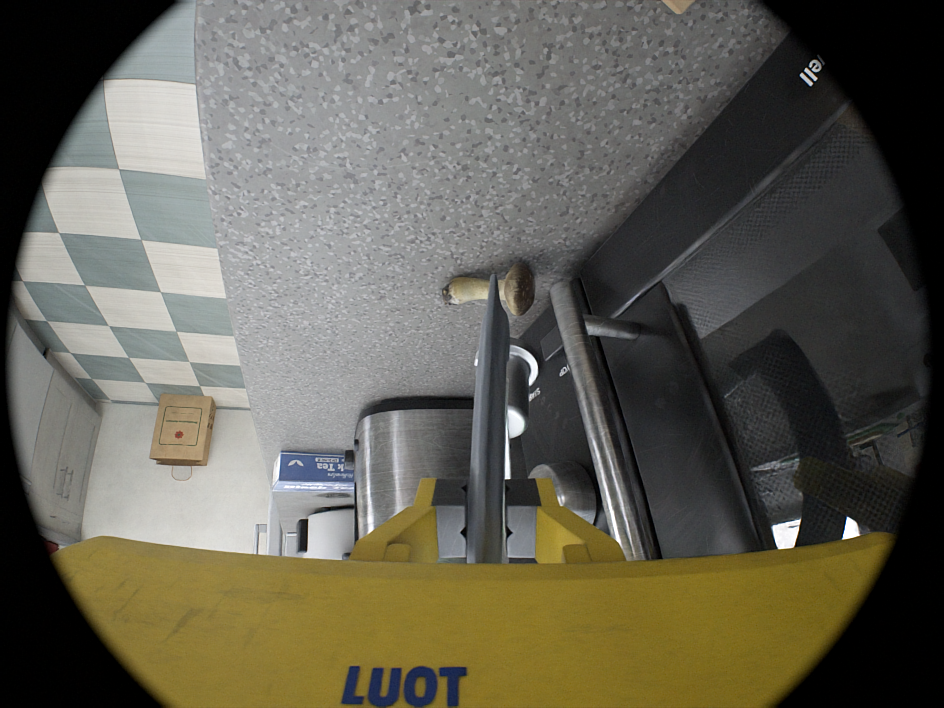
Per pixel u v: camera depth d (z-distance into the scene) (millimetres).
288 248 221
